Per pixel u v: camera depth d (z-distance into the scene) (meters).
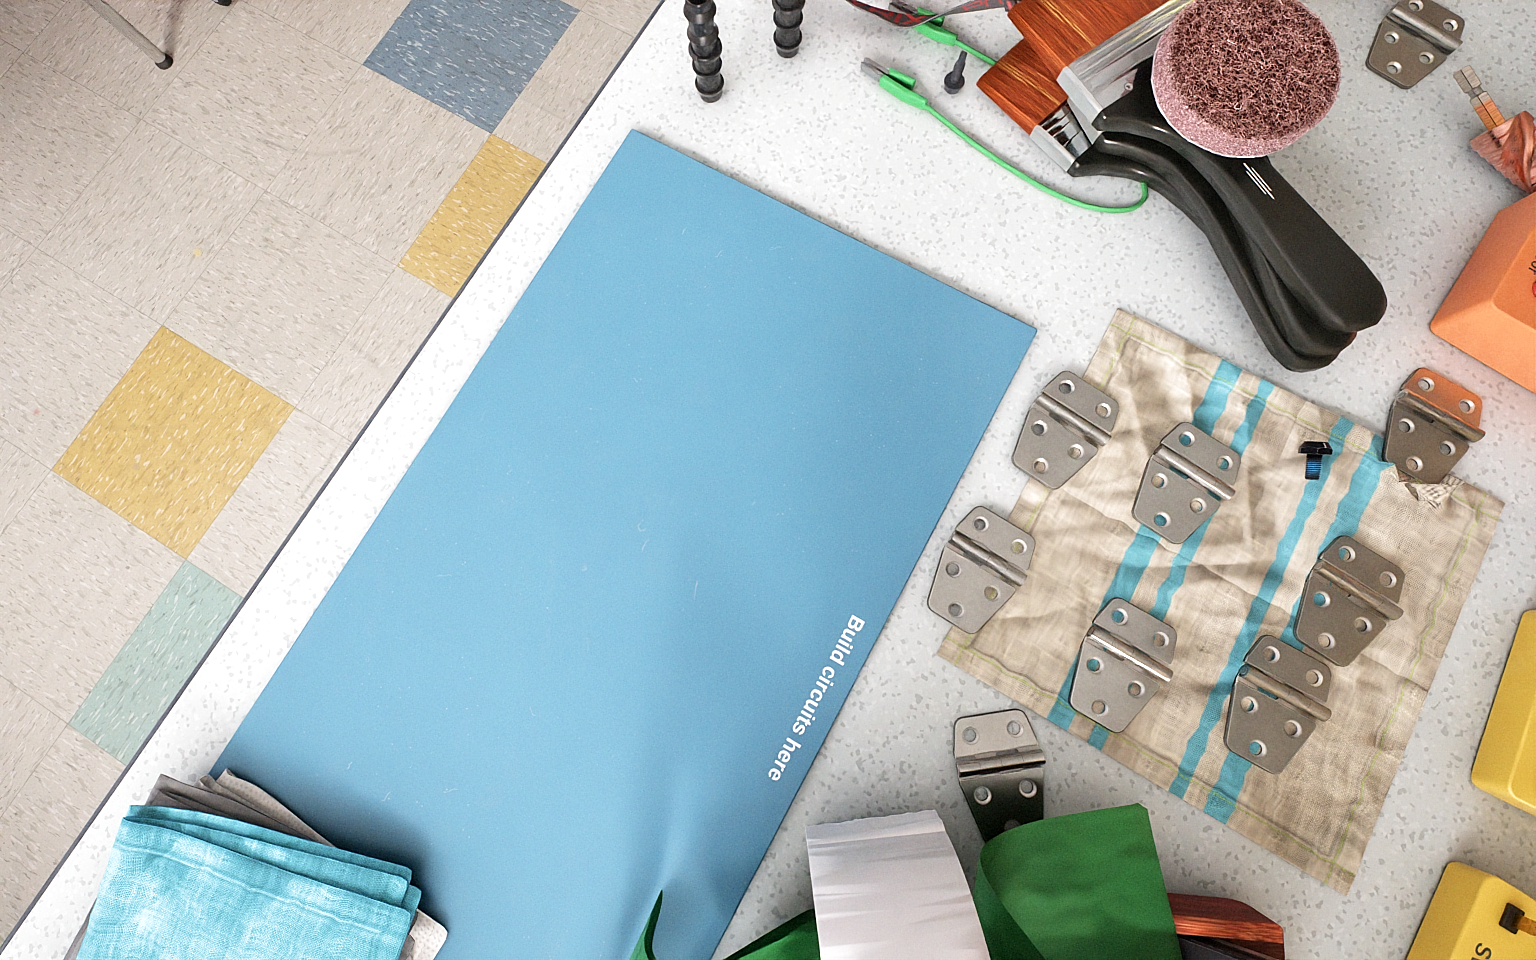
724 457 0.320
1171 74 0.282
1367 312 0.288
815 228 0.340
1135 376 0.323
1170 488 0.311
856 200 0.345
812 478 0.317
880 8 0.359
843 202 0.345
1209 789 0.290
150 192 1.219
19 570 1.101
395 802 0.297
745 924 0.287
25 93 1.265
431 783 0.298
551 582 0.312
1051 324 0.330
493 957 0.284
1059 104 0.341
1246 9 0.286
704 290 0.336
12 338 1.176
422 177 1.209
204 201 1.213
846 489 0.316
